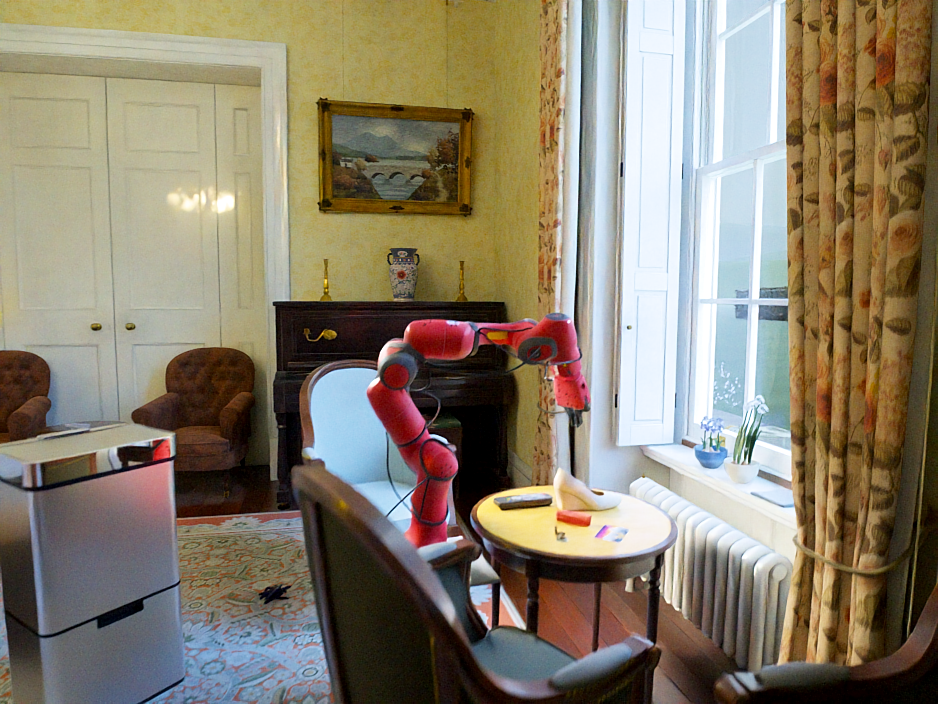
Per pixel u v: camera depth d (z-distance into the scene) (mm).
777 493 2064
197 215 4311
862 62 1153
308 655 2130
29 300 4112
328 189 4110
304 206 4128
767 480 2240
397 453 2863
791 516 1891
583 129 2777
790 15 1305
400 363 1629
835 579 1239
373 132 4121
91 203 4140
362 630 954
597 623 2146
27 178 4043
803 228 1307
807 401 1312
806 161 1293
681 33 2618
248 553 2982
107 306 4217
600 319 2751
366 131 4110
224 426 3784
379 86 4169
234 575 2742
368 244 4248
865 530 1177
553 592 2615
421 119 4166
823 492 1276
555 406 2876
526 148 3679
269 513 3540
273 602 2502
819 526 1289
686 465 2465
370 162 4150
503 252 4208
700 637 2258
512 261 4004
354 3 4083
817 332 1295
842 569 1210
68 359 4200
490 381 3800
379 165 4167
